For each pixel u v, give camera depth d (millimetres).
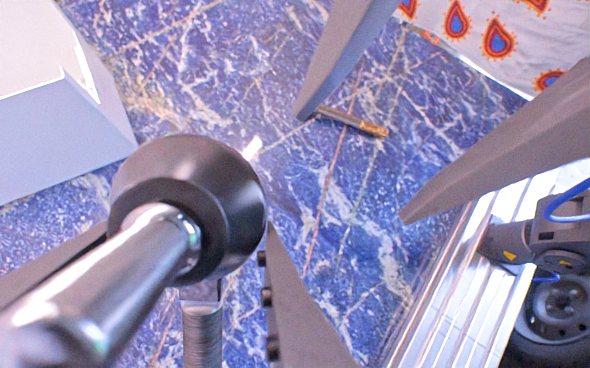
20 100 271
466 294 383
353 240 433
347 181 459
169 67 493
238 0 548
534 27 446
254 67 507
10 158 331
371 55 535
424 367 353
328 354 56
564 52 449
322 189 452
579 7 390
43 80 429
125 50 496
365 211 447
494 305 381
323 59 70
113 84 459
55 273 71
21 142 317
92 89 356
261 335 386
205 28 523
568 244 274
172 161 77
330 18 66
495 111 522
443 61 545
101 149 393
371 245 433
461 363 357
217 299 113
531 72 500
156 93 477
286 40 530
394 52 542
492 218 411
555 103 67
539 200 319
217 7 539
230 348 378
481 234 409
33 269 70
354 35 67
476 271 393
